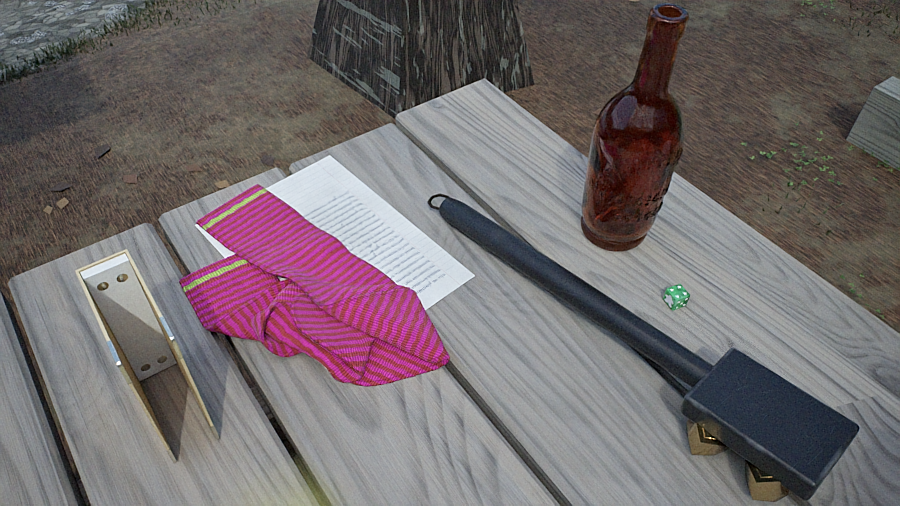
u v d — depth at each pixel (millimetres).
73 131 2014
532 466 570
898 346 1005
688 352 572
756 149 1975
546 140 827
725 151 1969
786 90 2169
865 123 1937
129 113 2072
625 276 686
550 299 666
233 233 715
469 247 711
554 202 756
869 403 591
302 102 2114
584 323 647
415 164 797
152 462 553
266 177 780
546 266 648
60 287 672
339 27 2118
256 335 623
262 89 2158
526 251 663
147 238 716
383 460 554
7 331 638
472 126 845
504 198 760
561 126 2042
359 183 773
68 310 654
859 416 583
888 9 2507
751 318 652
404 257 700
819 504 534
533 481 543
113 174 1890
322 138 1999
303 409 585
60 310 654
